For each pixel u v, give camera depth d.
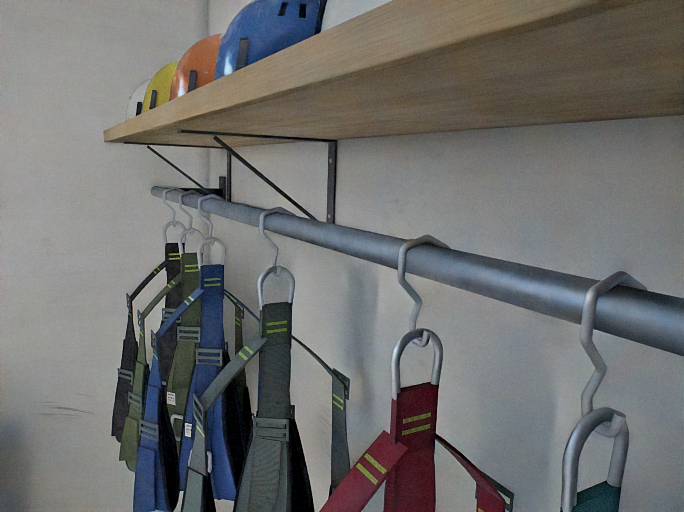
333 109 0.521
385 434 0.519
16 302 1.595
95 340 1.723
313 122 0.671
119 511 1.849
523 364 0.654
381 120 0.616
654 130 0.501
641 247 0.517
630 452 0.538
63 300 1.658
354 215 0.987
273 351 0.811
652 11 0.187
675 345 0.287
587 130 0.562
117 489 1.833
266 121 0.679
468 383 0.741
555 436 0.617
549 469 0.627
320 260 1.118
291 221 0.722
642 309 0.302
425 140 0.796
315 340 1.158
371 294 0.950
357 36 0.313
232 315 1.666
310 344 1.182
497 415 0.696
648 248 0.511
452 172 0.748
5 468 1.649
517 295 0.380
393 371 0.491
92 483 1.788
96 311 1.711
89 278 1.685
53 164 1.587
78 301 1.680
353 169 0.982
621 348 0.541
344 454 0.889
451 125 0.650
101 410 1.766
